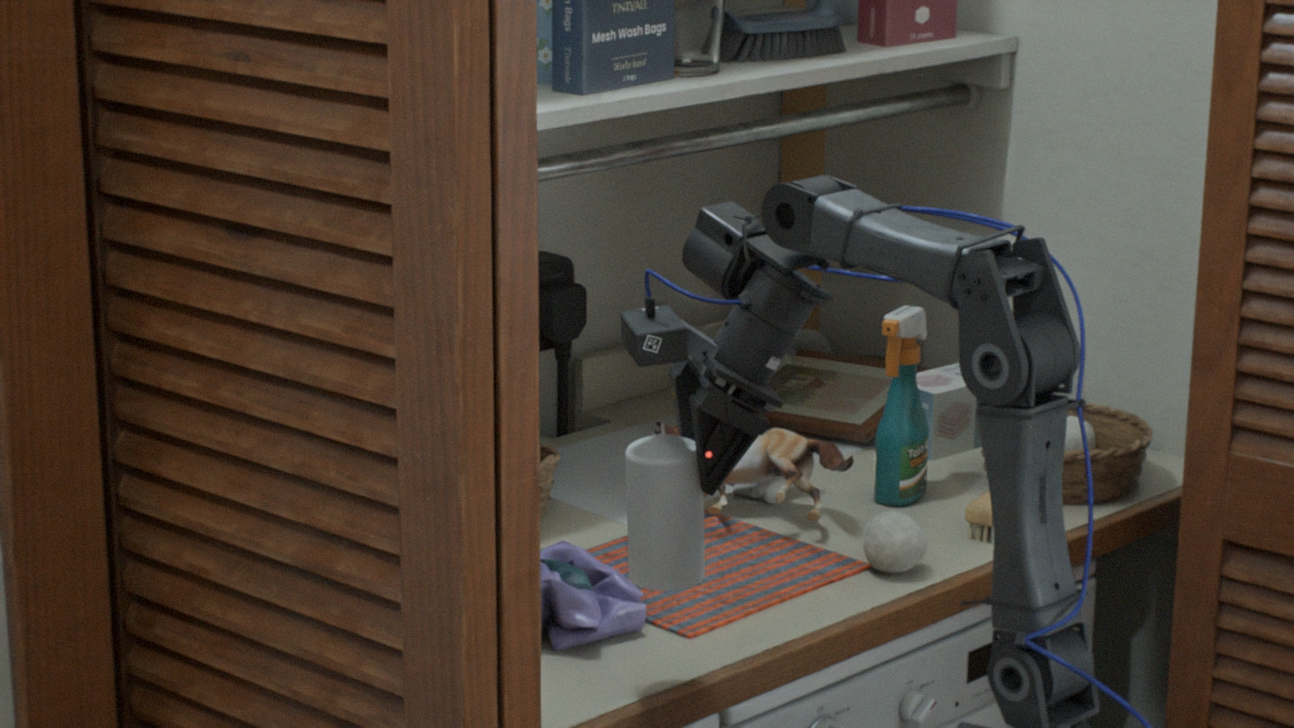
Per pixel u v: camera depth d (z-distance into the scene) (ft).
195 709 5.132
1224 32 8.001
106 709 5.074
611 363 9.989
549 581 7.441
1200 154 9.087
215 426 4.857
